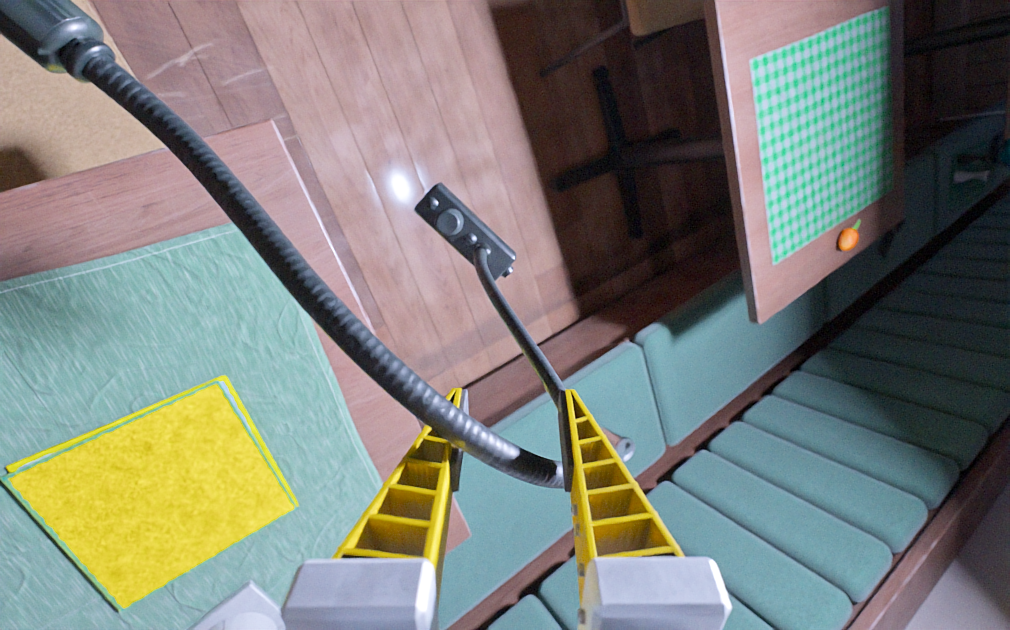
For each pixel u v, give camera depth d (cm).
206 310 54.0
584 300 177.0
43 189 45.6
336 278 60.6
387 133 131.2
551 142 157.8
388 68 128.3
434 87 135.4
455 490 14.0
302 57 117.9
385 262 137.3
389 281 138.8
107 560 53.1
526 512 121.4
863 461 126.1
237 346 56.2
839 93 108.4
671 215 191.8
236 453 57.8
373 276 136.2
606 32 123.7
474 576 116.6
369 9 123.4
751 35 90.7
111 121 68.5
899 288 193.3
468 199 146.6
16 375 46.9
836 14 102.8
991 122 222.7
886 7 111.7
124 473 52.5
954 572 115.4
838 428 138.1
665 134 176.8
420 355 147.9
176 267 51.9
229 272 54.5
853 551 106.3
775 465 133.1
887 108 120.0
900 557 109.1
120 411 51.7
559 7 150.5
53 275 47.0
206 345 54.6
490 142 146.9
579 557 12.3
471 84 140.6
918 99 275.4
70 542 51.1
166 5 103.4
